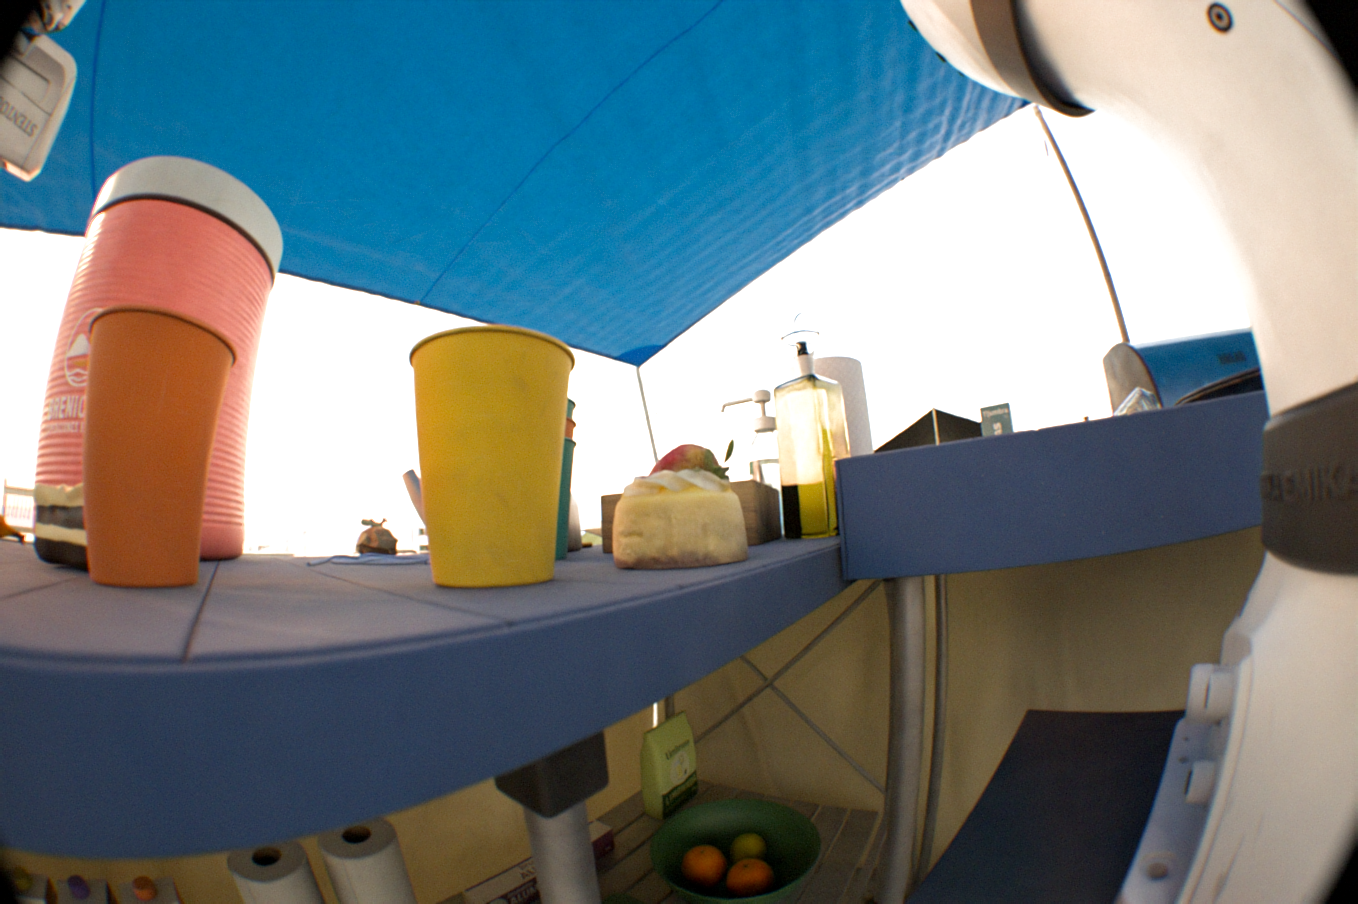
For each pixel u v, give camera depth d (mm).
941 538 274
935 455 280
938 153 1898
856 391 605
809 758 941
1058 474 229
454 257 1667
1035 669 666
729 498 251
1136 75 54
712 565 239
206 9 350
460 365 171
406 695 75
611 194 1566
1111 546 202
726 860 654
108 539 79
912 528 287
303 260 1361
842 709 917
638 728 1099
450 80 929
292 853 300
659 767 820
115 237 162
